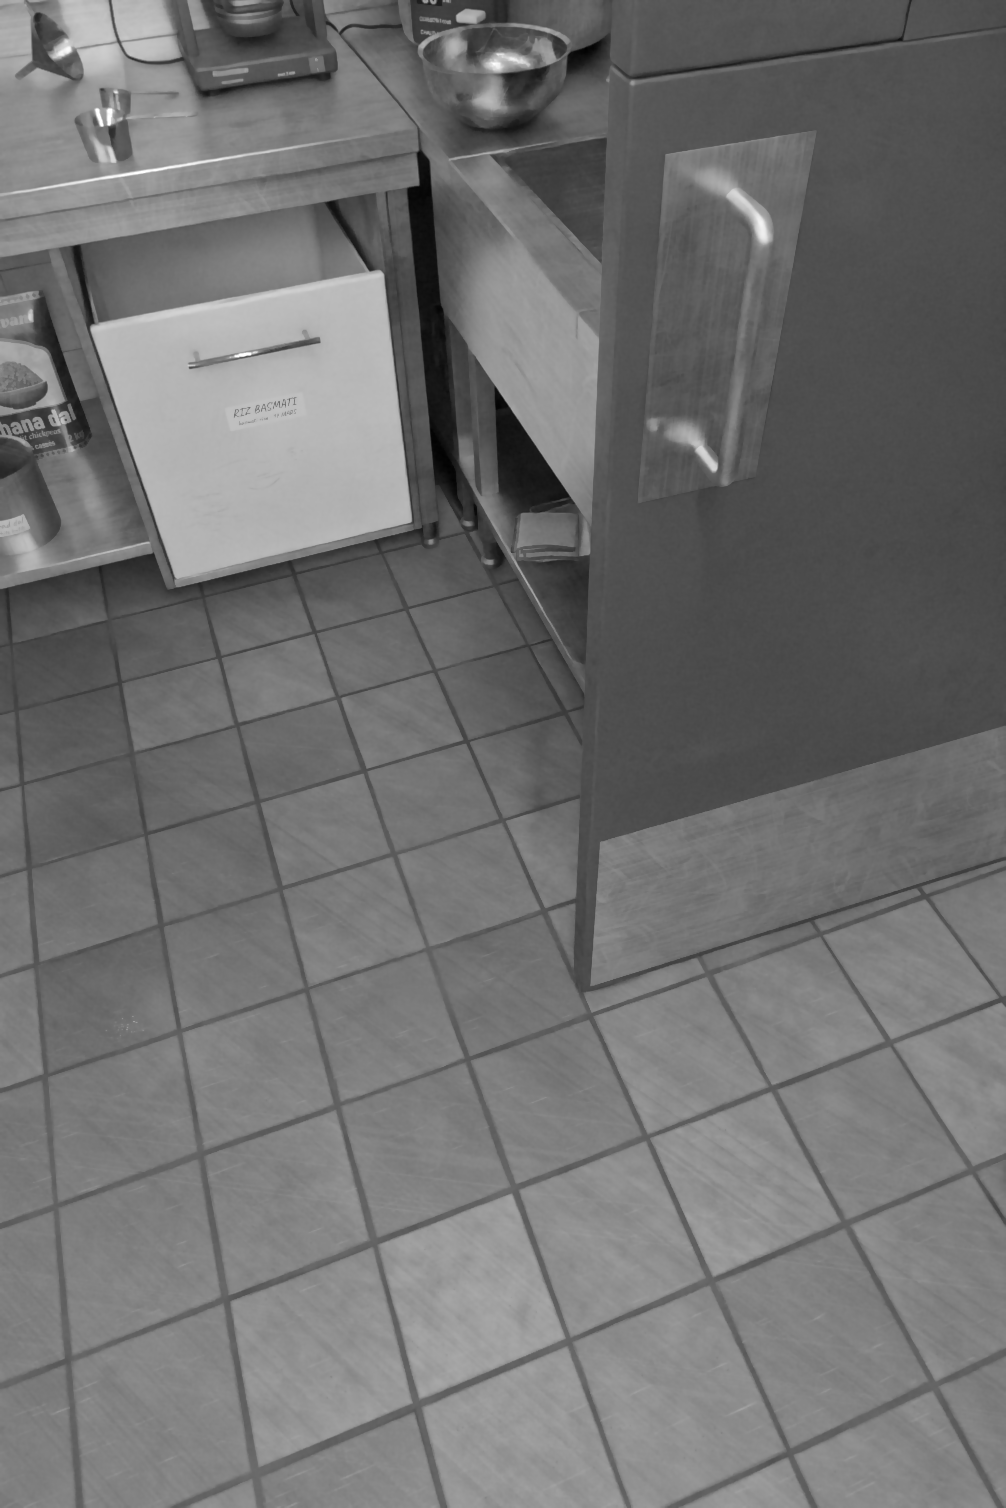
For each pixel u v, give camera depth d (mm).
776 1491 1265
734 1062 1616
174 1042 1660
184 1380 1356
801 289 870
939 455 1060
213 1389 1349
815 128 774
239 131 1746
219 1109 1588
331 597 2343
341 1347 1377
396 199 1861
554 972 1724
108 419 1953
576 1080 1604
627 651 1125
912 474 1067
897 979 1701
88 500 2264
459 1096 1592
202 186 1694
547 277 1387
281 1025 1674
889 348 942
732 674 1211
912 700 1369
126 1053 1650
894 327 927
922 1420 1309
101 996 1716
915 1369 1344
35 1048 1660
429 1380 1350
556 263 1408
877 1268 1422
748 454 978
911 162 818
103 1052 1653
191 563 2219
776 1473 1276
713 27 702
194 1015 1690
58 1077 1627
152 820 1948
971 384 1004
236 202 1746
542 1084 1601
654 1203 1485
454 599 2327
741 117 751
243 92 1867
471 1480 1279
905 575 1180
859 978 1703
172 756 2049
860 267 872
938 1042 1629
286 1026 1673
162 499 2090
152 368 1899
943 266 897
